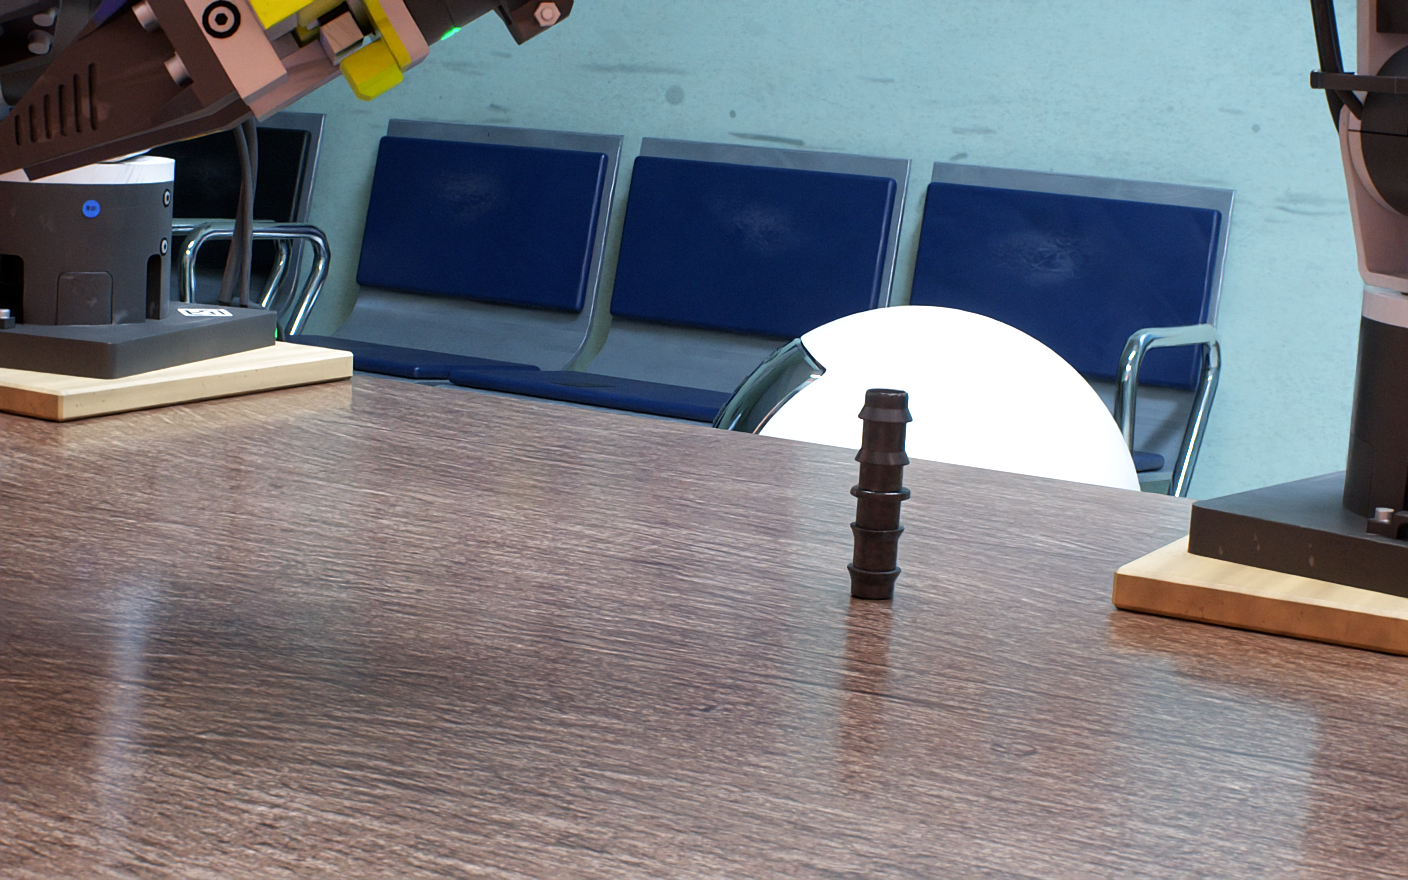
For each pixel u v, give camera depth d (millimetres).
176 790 471
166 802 463
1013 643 639
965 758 530
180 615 613
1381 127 691
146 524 722
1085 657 628
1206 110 3471
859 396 1781
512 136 4041
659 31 3931
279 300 4245
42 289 962
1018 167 3636
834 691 581
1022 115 3622
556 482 834
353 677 566
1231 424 3508
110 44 508
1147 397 3452
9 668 550
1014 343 1841
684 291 3814
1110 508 847
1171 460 3355
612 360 3865
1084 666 618
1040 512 831
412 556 702
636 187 3876
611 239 4024
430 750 512
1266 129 3427
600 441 925
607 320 4046
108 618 605
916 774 516
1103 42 3541
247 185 1093
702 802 488
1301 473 3460
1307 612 657
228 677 558
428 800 478
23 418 898
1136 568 685
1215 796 509
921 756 530
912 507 827
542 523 762
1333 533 678
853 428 1767
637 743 528
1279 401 3465
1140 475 3211
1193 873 458
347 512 760
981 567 735
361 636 605
